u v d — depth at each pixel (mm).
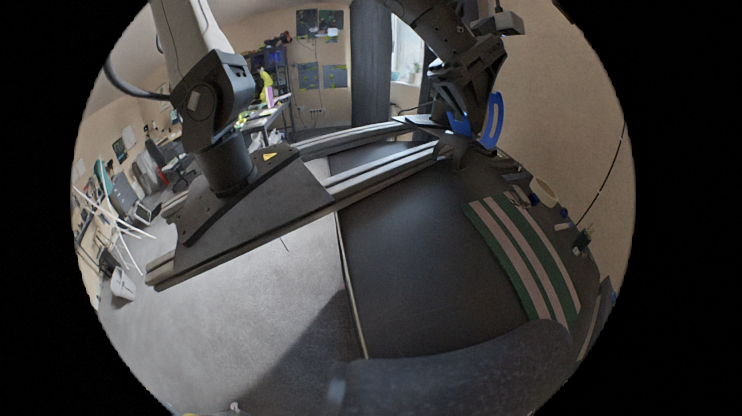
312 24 1579
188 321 496
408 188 229
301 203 155
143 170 1249
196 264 94
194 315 553
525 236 145
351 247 159
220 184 137
